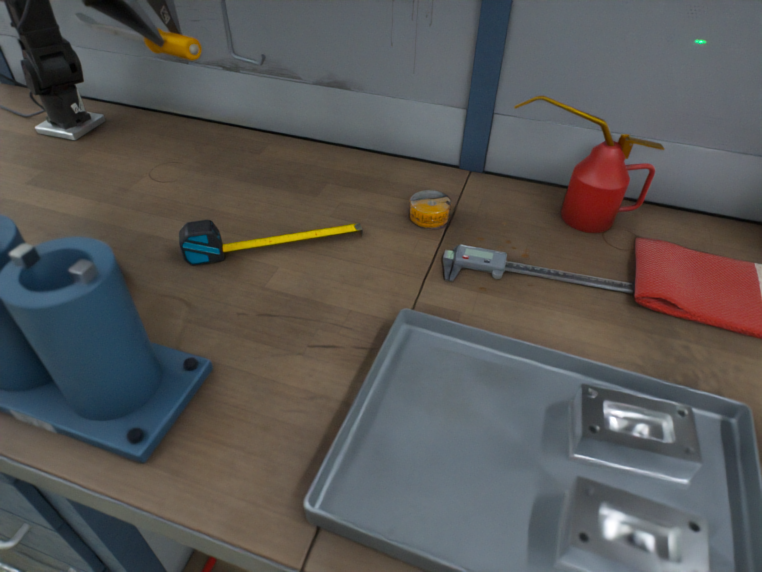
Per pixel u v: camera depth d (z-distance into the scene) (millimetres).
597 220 749
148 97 1018
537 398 551
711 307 647
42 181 842
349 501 468
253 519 459
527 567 431
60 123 934
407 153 912
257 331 618
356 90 874
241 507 467
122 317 461
